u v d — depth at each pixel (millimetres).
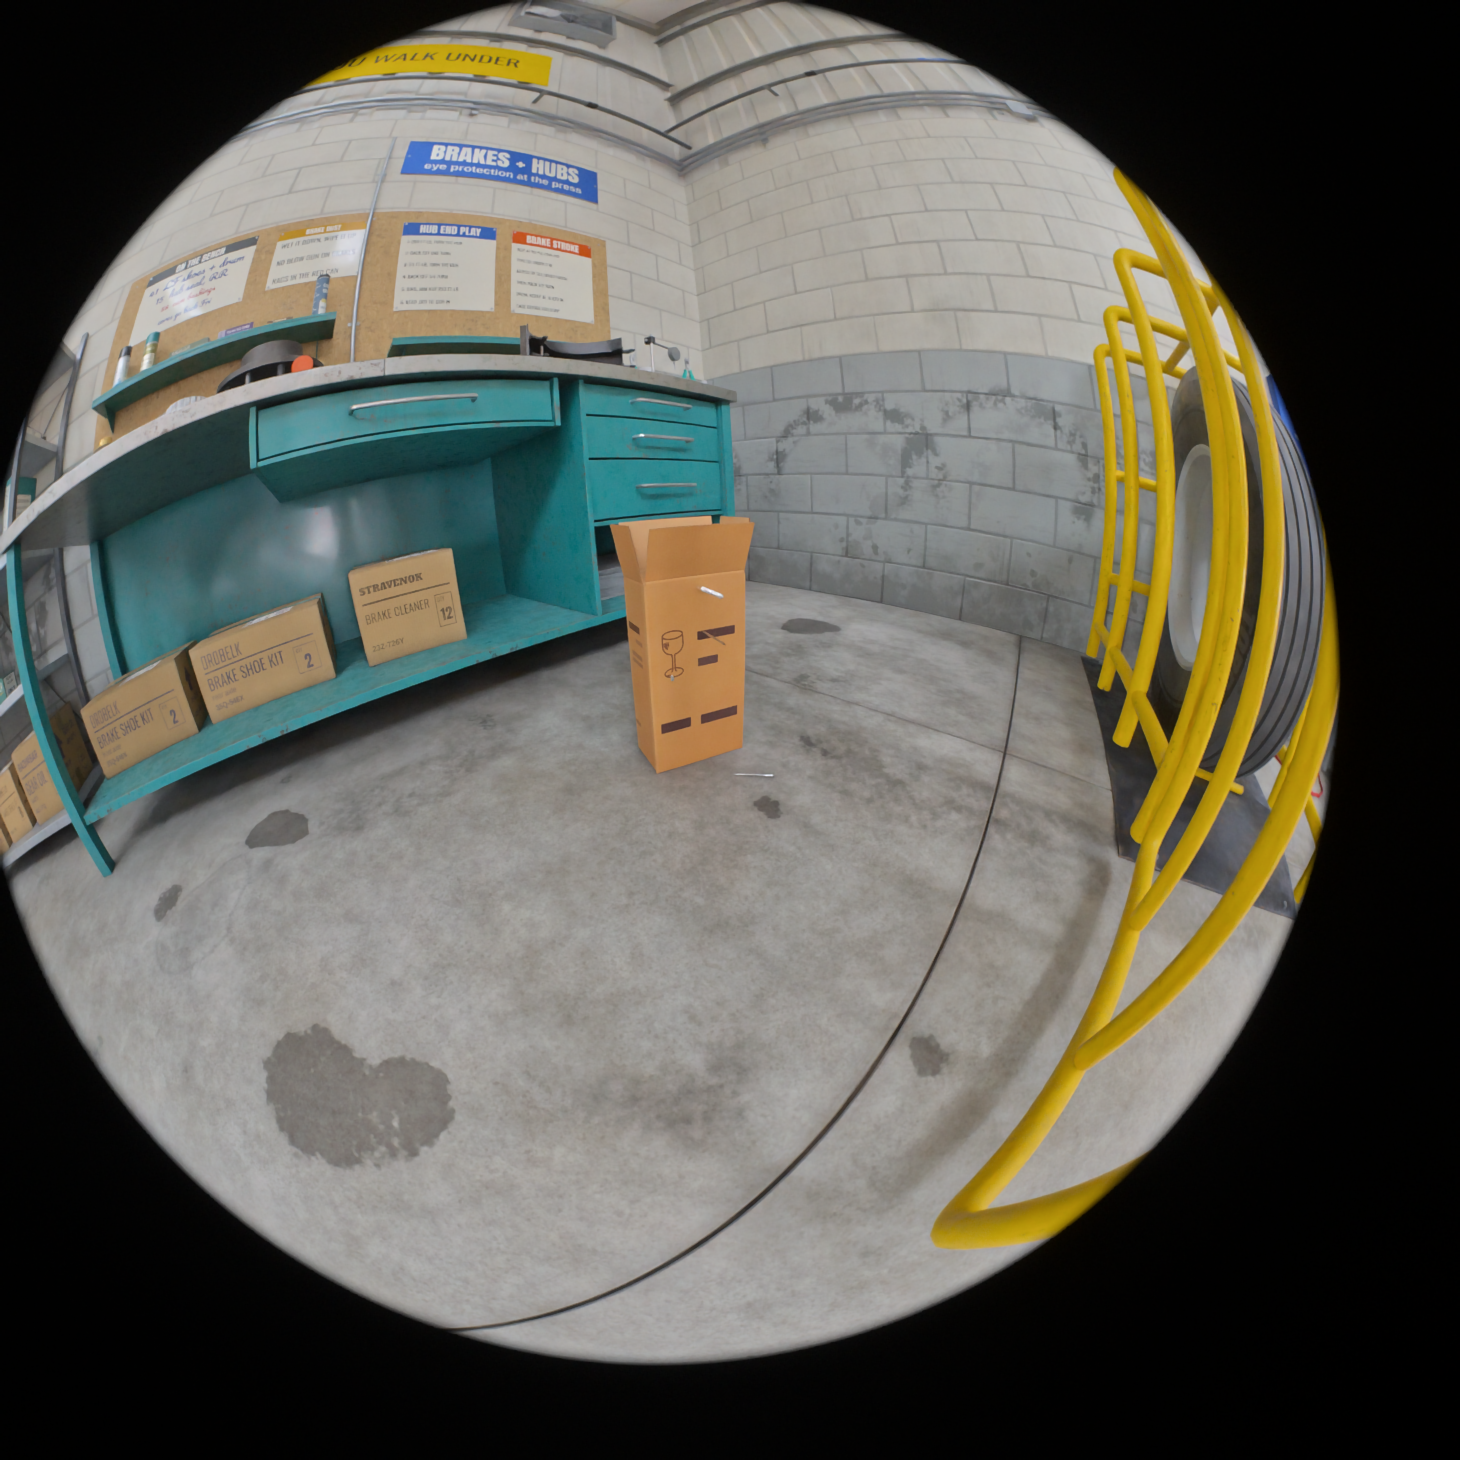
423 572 1023
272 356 527
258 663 778
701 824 671
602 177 1216
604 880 571
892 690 1052
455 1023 346
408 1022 333
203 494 754
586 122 916
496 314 1280
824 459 1849
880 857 553
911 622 1601
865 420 1614
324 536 1146
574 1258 95
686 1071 308
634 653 784
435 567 1040
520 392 899
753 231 1469
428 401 756
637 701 829
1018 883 433
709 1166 203
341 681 914
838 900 497
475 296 1183
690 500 1395
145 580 646
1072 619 1186
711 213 1547
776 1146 214
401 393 705
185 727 622
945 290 1024
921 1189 114
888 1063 271
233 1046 188
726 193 1402
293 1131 129
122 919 222
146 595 661
